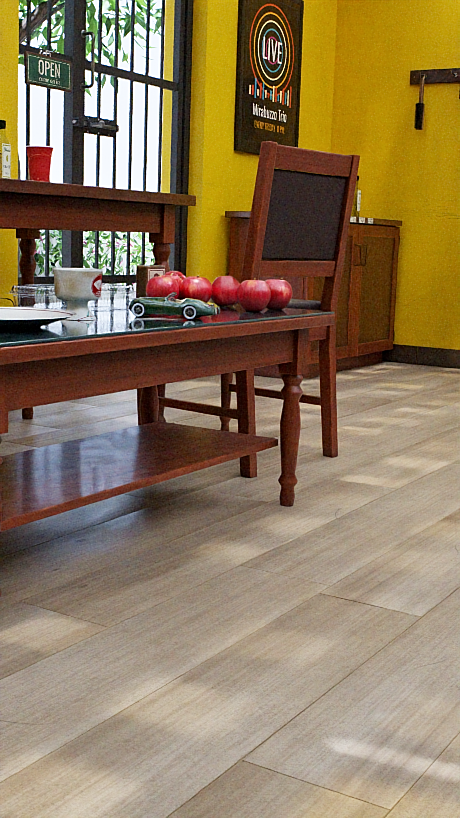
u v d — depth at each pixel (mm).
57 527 2213
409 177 5349
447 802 1161
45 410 3671
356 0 5378
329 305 2969
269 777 1206
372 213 5486
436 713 1386
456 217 5242
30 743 1267
